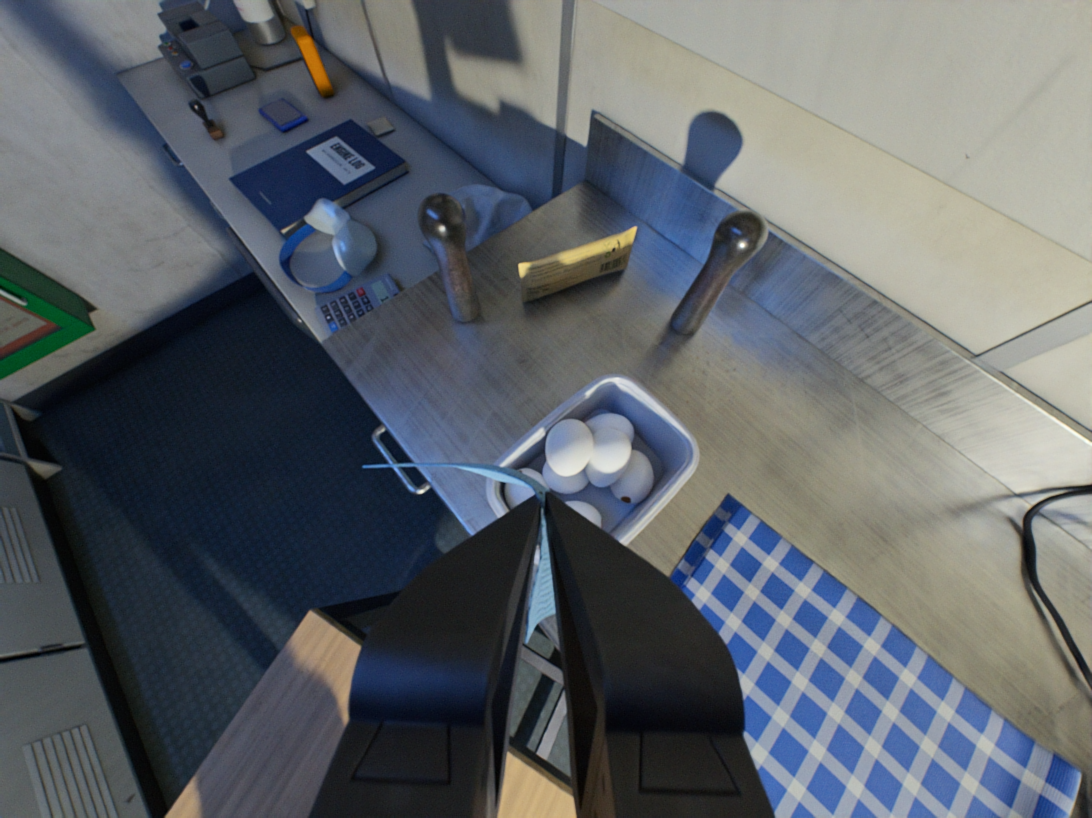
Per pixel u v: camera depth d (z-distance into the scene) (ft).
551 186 2.191
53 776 2.459
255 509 4.045
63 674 2.888
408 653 0.171
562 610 0.307
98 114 3.223
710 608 1.105
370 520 4.018
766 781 0.946
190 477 4.174
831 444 1.340
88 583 3.724
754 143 1.265
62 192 3.393
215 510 4.034
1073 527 1.201
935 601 1.137
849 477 1.292
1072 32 0.571
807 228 1.303
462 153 2.700
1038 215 0.710
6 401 4.145
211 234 4.420
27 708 2.580
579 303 1.580
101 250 3.853
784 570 1.147
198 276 4.634
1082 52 0.575
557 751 3.253
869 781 0.948
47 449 4.278
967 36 0.647
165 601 3.672
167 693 3.371
